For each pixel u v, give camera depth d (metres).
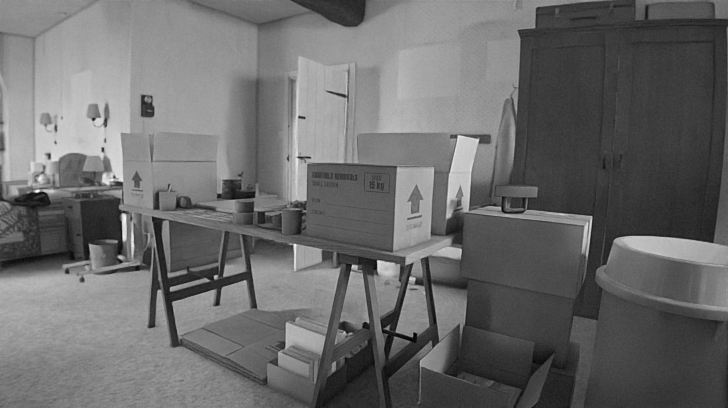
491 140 3.365
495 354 1.482
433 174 1.485
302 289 3.234
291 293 3.132
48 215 3.704
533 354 1.457
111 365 1.939
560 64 2.497
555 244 1.366
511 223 1.450
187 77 4.073
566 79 2.486
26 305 2.604
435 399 1.218
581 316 2.549
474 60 3.379
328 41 4.212
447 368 1.462
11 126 4.935
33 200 3.654
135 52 3.590
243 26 4.585
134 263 3.536
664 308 0.986
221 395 1.756
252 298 2.671
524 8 3.103
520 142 2.683
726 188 2.449
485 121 3.378
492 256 1.501
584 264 1.464
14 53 4.838
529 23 3.096
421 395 1.245
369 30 3.924
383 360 1.486
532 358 1.408
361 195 1.354
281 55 4.600
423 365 1.271
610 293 1.188
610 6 2.354
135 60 3.601
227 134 4.571
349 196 1.385
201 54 4.176
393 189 1.278
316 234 1.490
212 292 3.095
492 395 1.106
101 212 3.669
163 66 3.840
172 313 2.197
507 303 1.494
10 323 2.299
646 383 1.046
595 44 2.361
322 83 3.777
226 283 2.512
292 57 4.509
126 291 3.025
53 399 1.606
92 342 2.164
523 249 1.432
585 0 2.843
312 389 1.685
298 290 3.207
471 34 3.370
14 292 2.827
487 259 1.513
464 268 1.571
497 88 3.295
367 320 2.654
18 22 4.352
